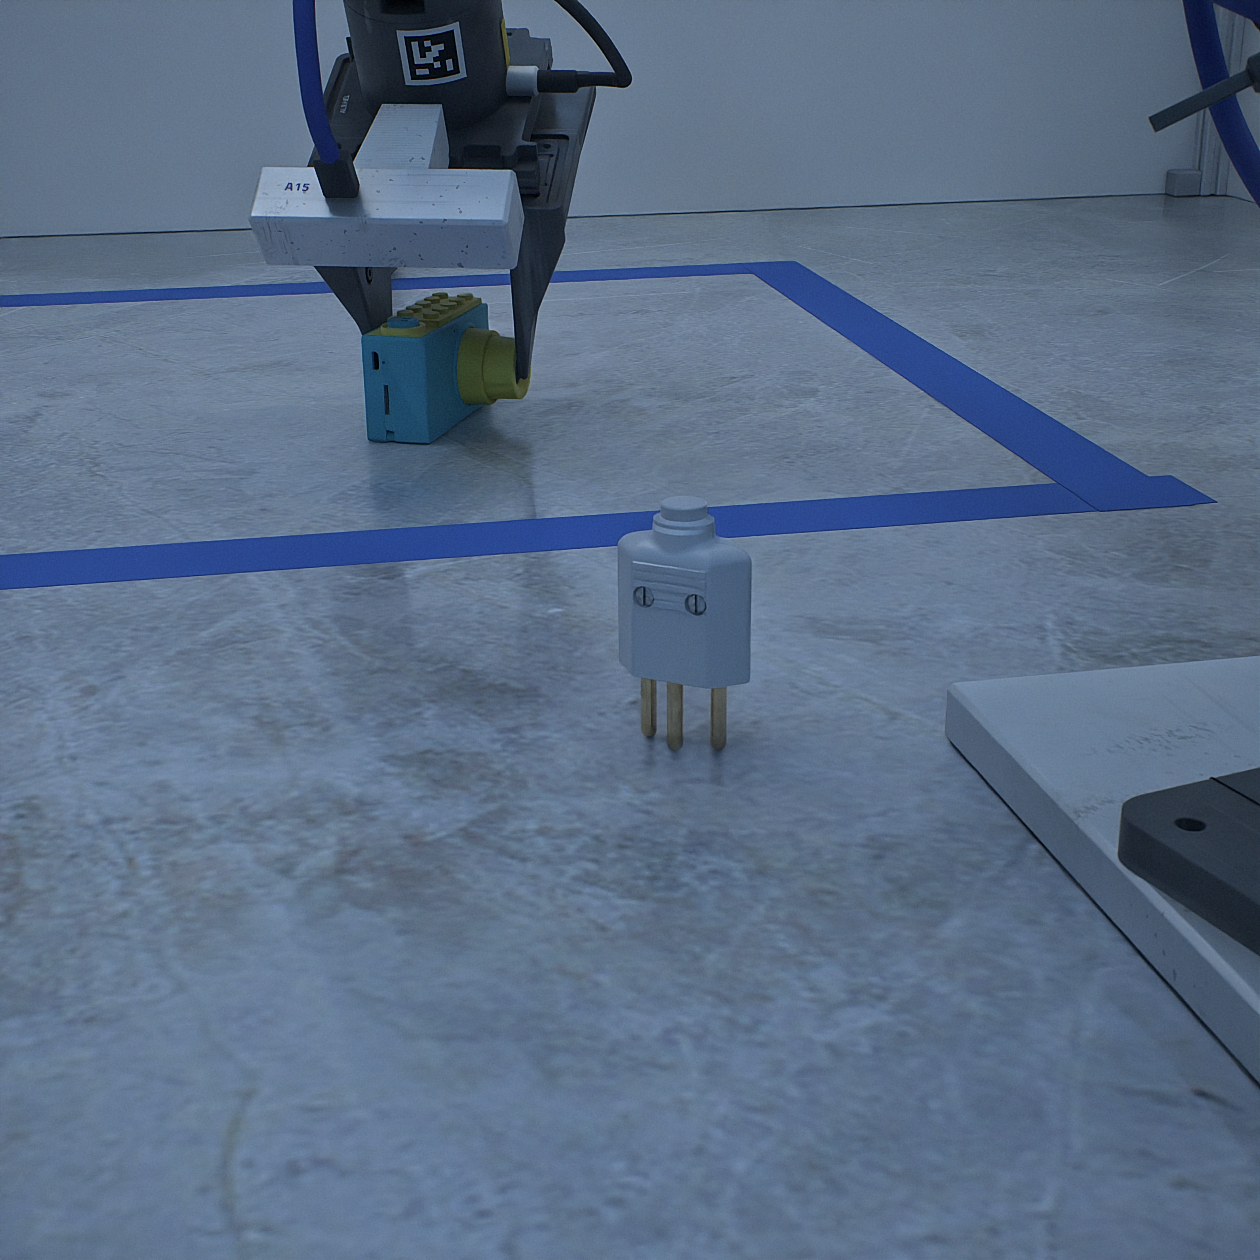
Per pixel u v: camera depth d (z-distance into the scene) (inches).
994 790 17.41
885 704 19.33
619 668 20.32
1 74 47.13
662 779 17.68
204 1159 12.31
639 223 50.24
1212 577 22.98
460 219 24.81
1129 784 16.10
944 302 39.57
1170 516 25.33
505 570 23.43
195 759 18.19
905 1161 12.23
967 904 15.40
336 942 14.90
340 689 19.82
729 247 46.45
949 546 24.19
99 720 19.10
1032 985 14.23
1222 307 38.77
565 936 14.96
